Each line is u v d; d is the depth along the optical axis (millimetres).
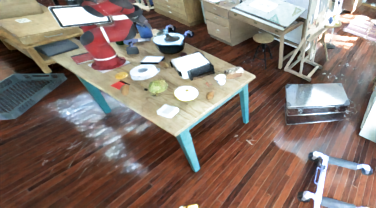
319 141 2298
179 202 1576
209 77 1806
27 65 2346
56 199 1446
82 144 1776
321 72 3450
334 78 3382
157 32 2225
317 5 2607
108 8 1253
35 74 2172
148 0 3920
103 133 1889
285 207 1693
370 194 1924
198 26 3893
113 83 1540
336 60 3890
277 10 3240
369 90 3302
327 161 2023
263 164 1953
